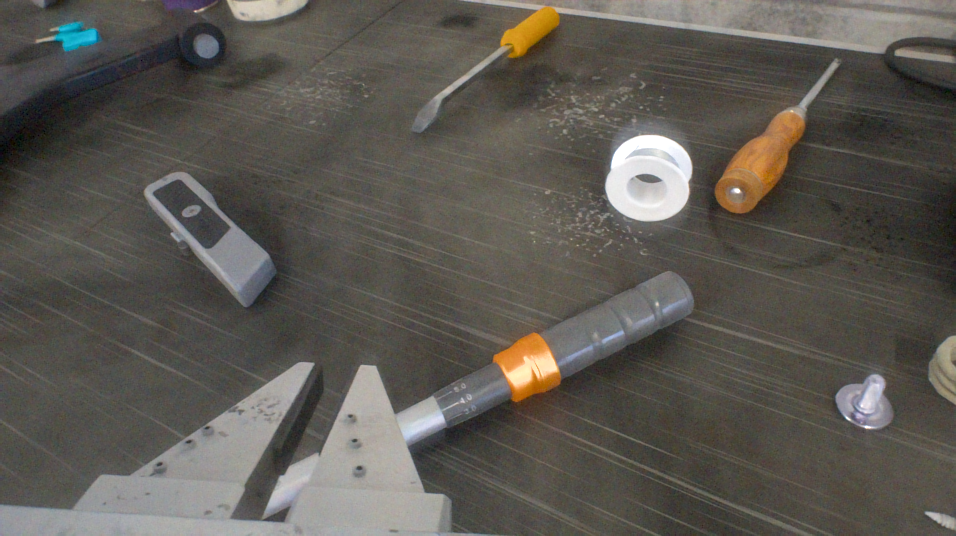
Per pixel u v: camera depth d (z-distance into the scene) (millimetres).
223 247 418
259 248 414
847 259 379
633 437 312
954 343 301
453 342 366
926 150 442
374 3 729
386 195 471
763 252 390
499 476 305
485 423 326
